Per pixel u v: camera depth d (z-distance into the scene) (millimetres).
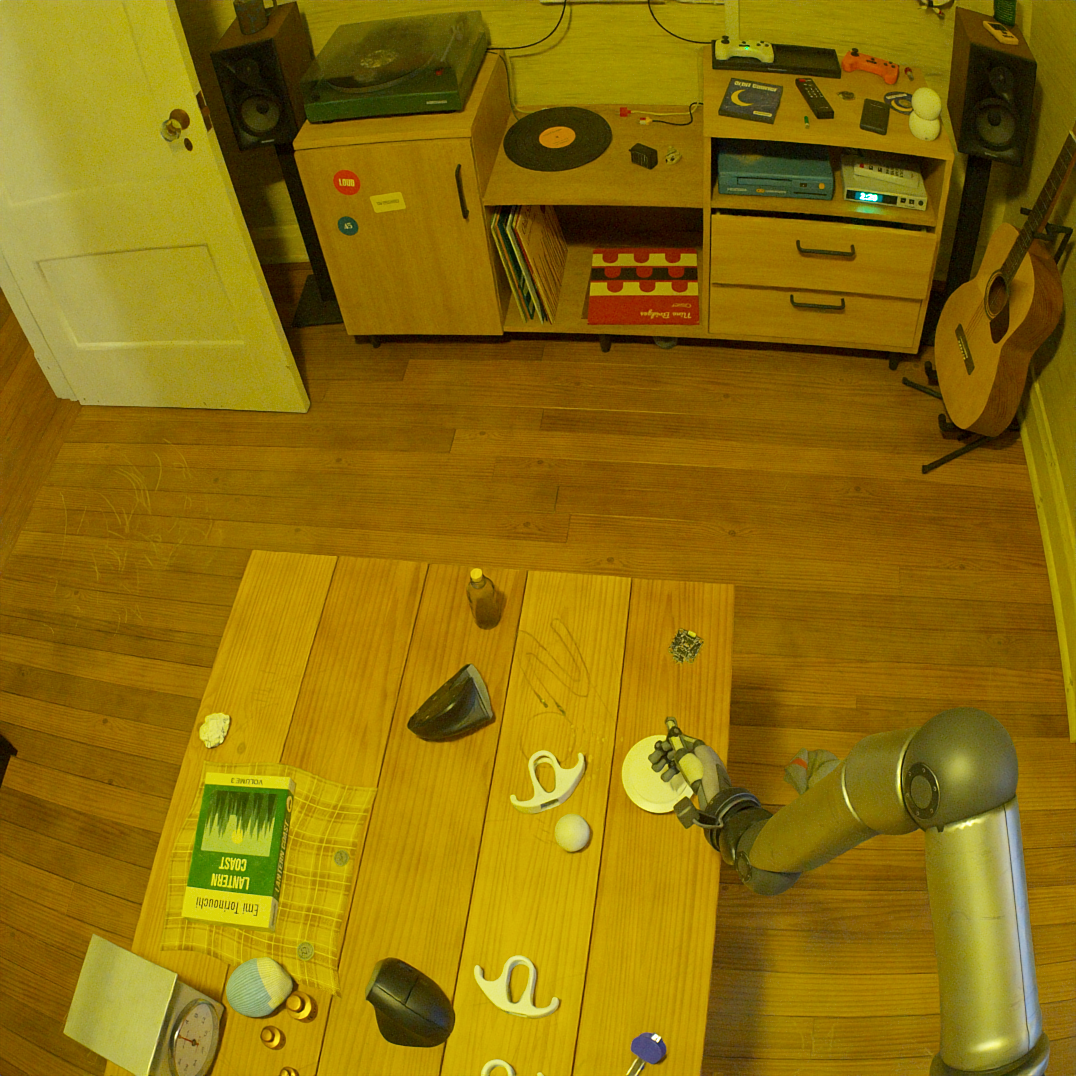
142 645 2241
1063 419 2008
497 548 2273
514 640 1258
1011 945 523
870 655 1977
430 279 2435
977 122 1897
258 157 2781
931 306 2552
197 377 2583
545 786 1133
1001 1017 510
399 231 2324
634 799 1082
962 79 1867
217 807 1137
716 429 2401
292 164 2481
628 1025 953
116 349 2552
